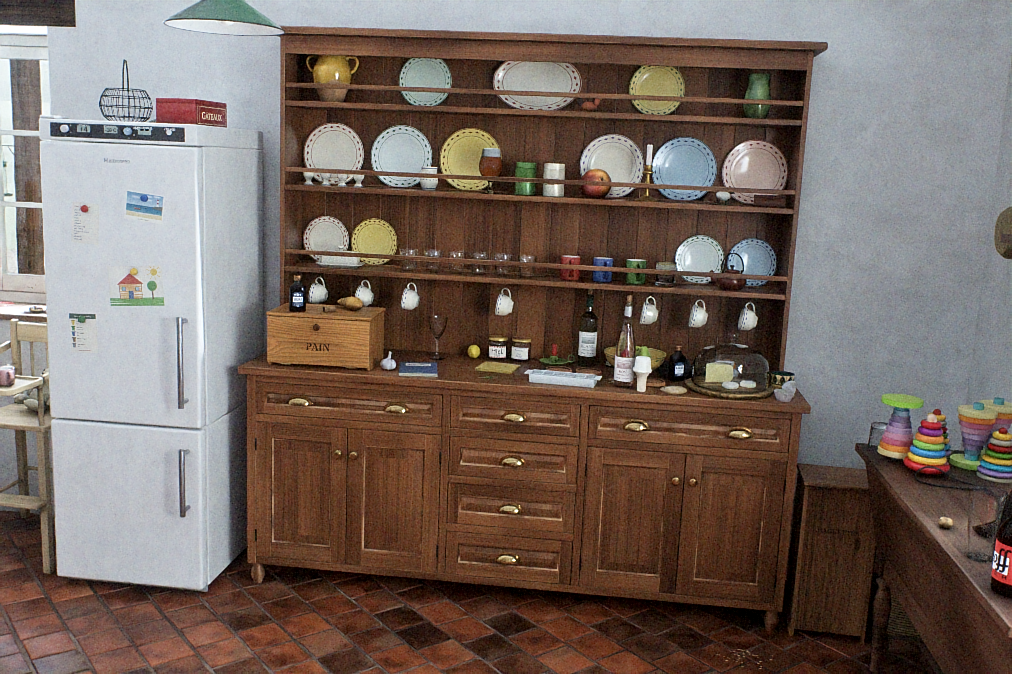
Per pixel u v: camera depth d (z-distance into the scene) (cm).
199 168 347.8
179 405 355.3
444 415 369.2
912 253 389.1
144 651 335.1
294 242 406.4
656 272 378.9
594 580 373.5
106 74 415.5
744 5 380.7
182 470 359.8
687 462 361.3
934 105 378.7
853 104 382.2
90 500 372.9
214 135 358.7
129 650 335.1
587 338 398.0
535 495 370.5
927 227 386.7
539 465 368.7
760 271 394.7
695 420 358.3
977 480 304.1
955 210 384.4
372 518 380.1
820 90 382.8
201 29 287.2
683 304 402.1
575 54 368.2
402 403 370.2
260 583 392.3
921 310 392.4
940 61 375.8
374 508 379.2
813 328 398.7
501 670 333.3
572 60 368.7
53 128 349.7
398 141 403.5
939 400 397.6
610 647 352.6
